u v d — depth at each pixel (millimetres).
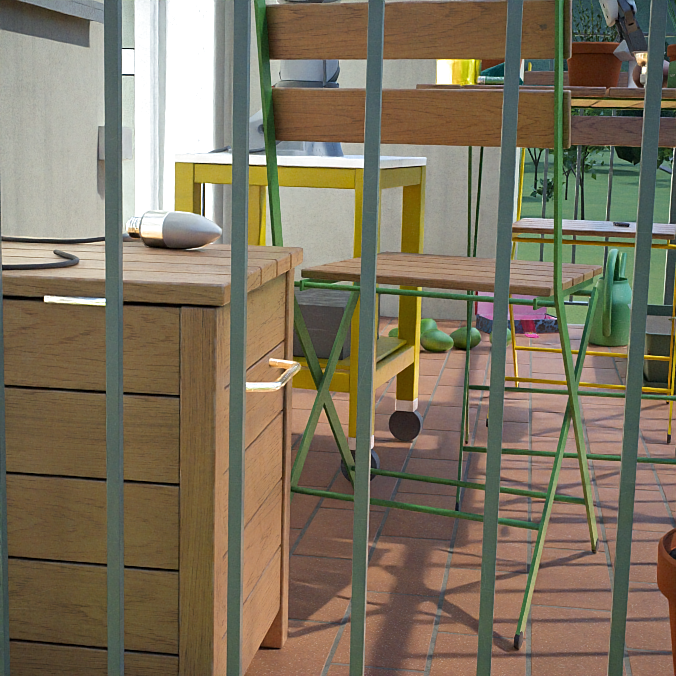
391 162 2227
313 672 1456
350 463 1972
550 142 1477
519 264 1842
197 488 1138
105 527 1163
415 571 1803
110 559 1078
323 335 2275
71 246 1415
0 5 2486
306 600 1680
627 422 987
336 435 1908
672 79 1980
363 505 1033
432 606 1669
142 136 4088
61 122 2839
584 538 1971
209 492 1136
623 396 2404
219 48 4219
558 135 1448
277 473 1451
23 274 1135
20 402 1157
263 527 1385
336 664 1482
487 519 1018
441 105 1518
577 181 4185
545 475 2336
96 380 1141
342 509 2097
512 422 2766
